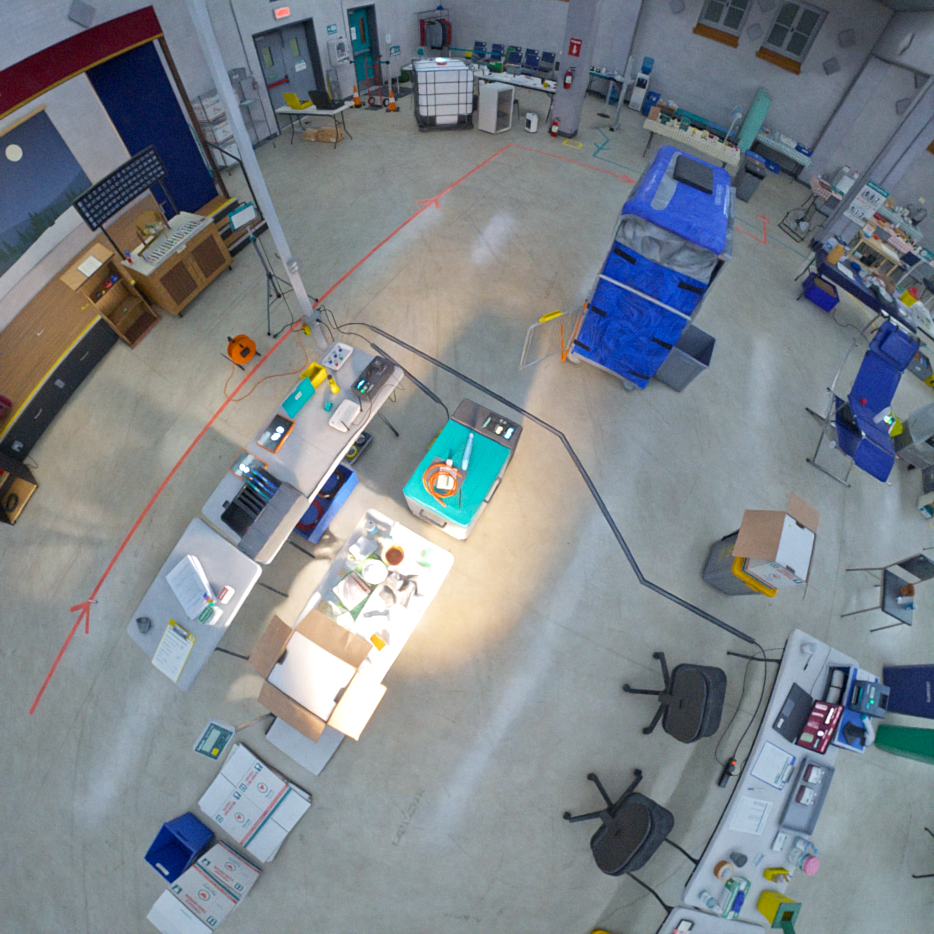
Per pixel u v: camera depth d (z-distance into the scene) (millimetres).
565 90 5005
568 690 2387
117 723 2108
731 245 1875
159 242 3308
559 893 1733
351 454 3102
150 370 3506
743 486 3001
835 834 1651
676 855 1792
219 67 1236
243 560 2022
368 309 3760
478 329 3645
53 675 2188
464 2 6423
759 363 3597
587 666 2453
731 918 1059
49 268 3721
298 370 3443
